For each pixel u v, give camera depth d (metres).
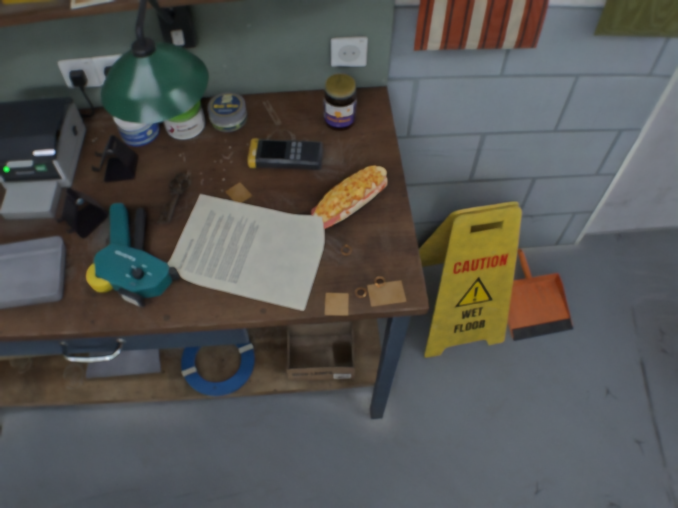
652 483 1.823
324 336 1.887
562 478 1.843
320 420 1.948
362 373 1.827
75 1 1.043
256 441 1.907
